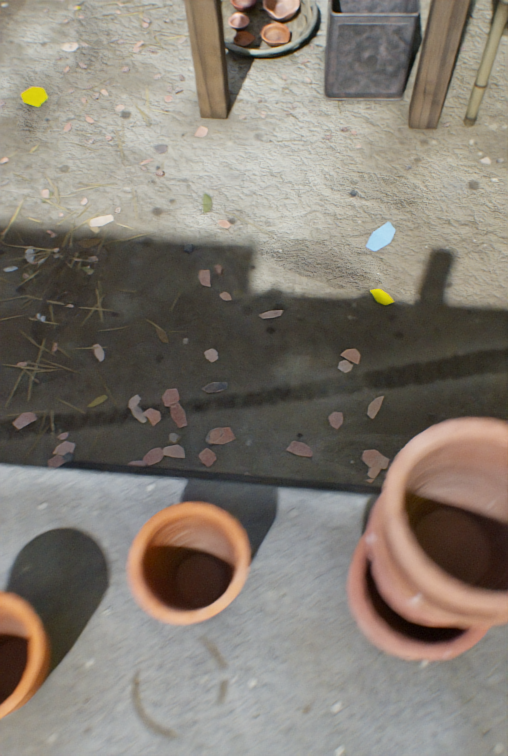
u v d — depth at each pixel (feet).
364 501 1.564
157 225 5.458
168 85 6.101
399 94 5.897
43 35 6.410
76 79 6.159
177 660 1.433
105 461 4.624
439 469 0.913
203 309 5.116
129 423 4.737
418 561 0.771
